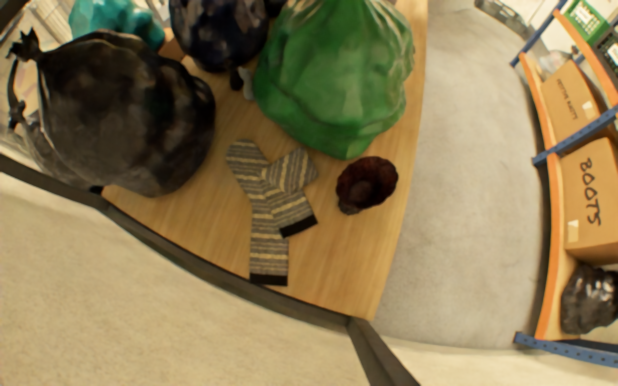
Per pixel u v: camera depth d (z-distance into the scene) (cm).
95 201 45.7
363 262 47.6
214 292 51.6
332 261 47.6
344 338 51.5
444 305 62.5
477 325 59.7
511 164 77.5
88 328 13.3
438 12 106.8
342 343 47.3
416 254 67.3
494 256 66.6
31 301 8.1
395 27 28.2
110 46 19.8
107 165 27.6
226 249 47.9
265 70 40.4
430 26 104.0
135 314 22.9
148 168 36.4
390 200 51.5
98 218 53.6
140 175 36.1
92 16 27.4
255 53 61.4
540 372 29.9
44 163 32.9
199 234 48.7
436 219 70.5
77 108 18.7
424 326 60.7
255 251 47.2
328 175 53.0
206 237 48.5
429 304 62.7
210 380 18.5
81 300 16.4
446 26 106.1
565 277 47.8
